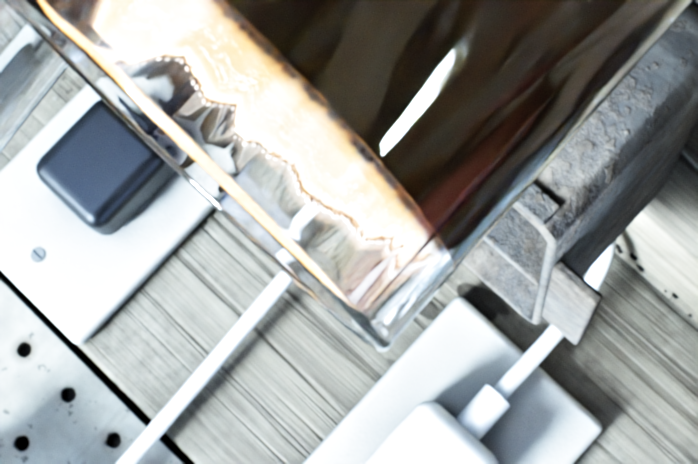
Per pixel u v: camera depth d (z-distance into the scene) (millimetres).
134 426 459
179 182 455
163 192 455
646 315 443
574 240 252
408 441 406
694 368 437
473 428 410
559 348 442
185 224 452
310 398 445
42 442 460
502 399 412
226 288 456
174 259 459
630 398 437
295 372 447
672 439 433
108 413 460
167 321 455
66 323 447
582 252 283
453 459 404
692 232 357
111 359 453
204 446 444
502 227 286
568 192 233
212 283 456
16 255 454
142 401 449
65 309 449
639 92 236
